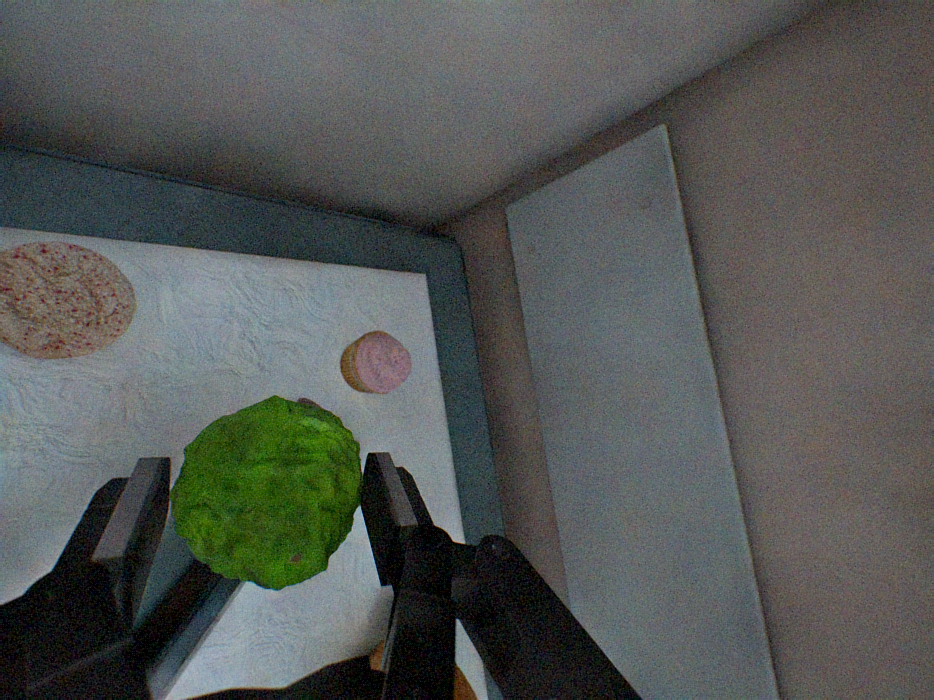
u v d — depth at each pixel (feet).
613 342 1.444
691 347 1.270
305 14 0.864
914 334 0.967
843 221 1.043
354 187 1.603
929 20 0.926
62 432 0.834
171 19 0.831
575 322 1.544
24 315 0.802
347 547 1.222
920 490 0.974
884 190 0.989
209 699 0.217
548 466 1.664
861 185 1.016
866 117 1.004
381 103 1.162
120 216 0.961
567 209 1.543
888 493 1.011
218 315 1.075
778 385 1.153
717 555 1.249
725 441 1.222
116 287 0.895
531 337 1.688
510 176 1.706
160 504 0.357
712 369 1.239
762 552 1.200
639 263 1.367
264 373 1.133
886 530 1.017
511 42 1.018
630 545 1.439
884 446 1.012
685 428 1.294
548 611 0.313
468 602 0.350
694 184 1.275
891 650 1.022
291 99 1.096
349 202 1.719
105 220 0.940
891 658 1.023
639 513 1.411
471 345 1.760
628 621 1.459
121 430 0.900
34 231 0.853
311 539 0.367
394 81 1.087
